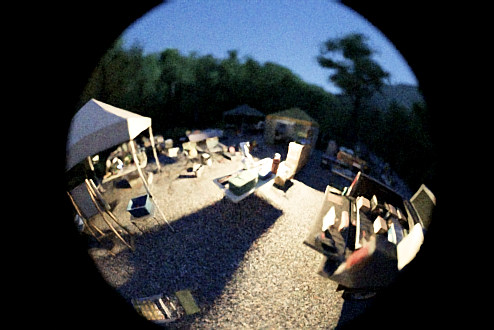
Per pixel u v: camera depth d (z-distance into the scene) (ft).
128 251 2.251
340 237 3.010
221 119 58.336
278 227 6.480
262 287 3.000
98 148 1.111
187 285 2.436
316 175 13.309
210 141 15.110
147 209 4.038
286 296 2.423
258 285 3.101
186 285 2.412
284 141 29.923
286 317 1.265
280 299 2.304
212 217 6.774
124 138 2.030
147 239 3.786
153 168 11.315
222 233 5.791
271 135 22.765
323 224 3.788
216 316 1.261
